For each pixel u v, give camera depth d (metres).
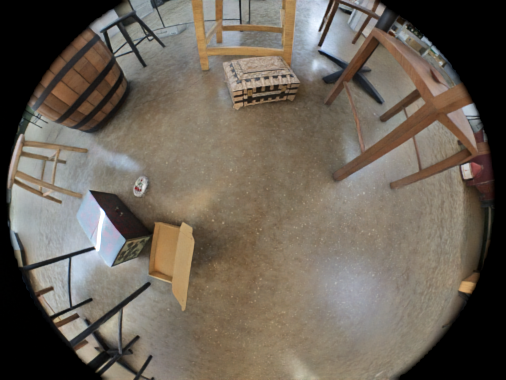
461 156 0.190
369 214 0.538
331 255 0.515
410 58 0.142
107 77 0.404
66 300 0.434
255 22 0.760
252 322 0.476
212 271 0.507
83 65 0.237
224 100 0.609
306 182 0.555
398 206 0.542
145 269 0.502
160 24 0.826
